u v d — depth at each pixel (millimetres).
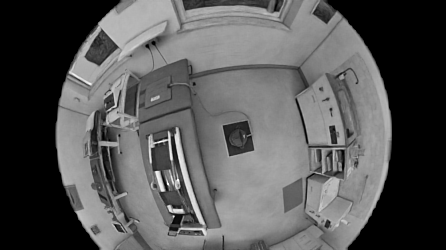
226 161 1469
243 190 1430
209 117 1523
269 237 1317
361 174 437
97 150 871
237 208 1400
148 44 625
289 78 1601
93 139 847
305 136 1499
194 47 963
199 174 851
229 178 1447
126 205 1347
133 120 1013
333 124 799
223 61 1355
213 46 1018
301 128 1515
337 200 803
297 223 1335
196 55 1113
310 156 1439
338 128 723
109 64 585
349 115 652
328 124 887
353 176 618
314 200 1093
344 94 654
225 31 799
